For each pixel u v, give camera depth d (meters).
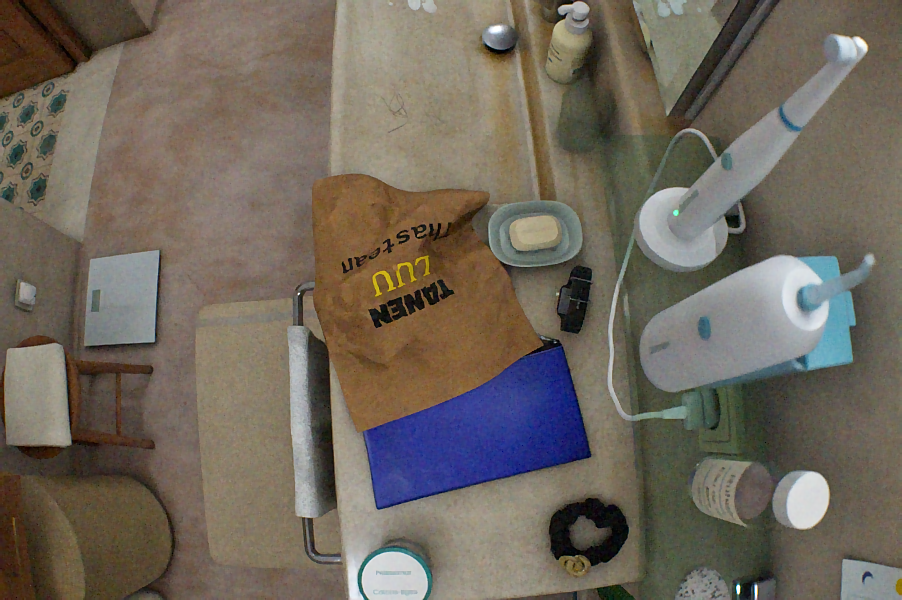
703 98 0.459
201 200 1.706
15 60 1.642
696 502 0.352
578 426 0.695
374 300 0.688
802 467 0.328
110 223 1.698
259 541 1.488
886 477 0.235
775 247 0.362
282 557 1.479
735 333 0.247
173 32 1.859
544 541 0.679
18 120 1.811
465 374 0.704
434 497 0.692
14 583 0.774
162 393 1.583
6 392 1.088
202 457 1.541
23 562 0.824
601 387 0.717
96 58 1.852
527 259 0.745
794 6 0.278
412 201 0.764
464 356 0.707
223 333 1.610
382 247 0.698
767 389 0.383
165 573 1.469
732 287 0.252
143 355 1.607
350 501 0.691
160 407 1.574
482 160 0.861
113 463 1.538
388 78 0.842
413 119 0.840
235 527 1.498
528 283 0.745
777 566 0.348
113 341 1.590
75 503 1.078
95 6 1.607
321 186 0.775
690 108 0.484
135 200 1.712
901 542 0.212
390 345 0.698
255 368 1.592
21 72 1.722
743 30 0.356
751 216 0.393
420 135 0.837
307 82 1.786
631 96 0.660
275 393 1.575
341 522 0.686
